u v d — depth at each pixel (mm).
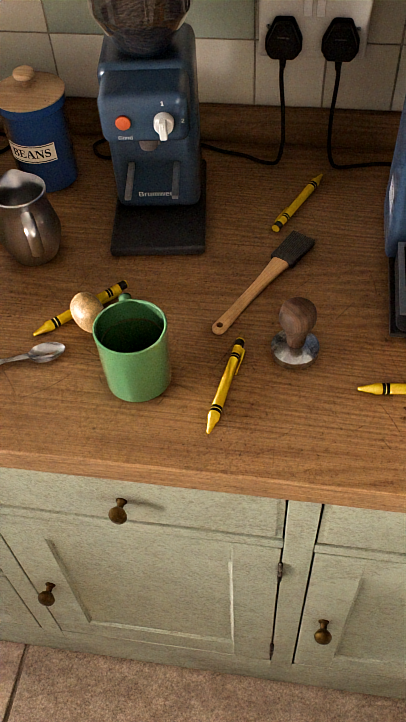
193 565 1058
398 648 1215
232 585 1078
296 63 1012
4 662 1527
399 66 993
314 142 1097
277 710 1445
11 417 806
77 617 1325
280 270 924
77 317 854
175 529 947
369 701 1448
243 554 978
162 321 779
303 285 917
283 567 993
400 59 985
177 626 1303
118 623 1339
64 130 1001
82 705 1467
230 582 1079
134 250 946
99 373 841
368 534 873
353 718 1430
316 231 981
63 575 1155
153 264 954
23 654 1539
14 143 997
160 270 946
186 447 771
